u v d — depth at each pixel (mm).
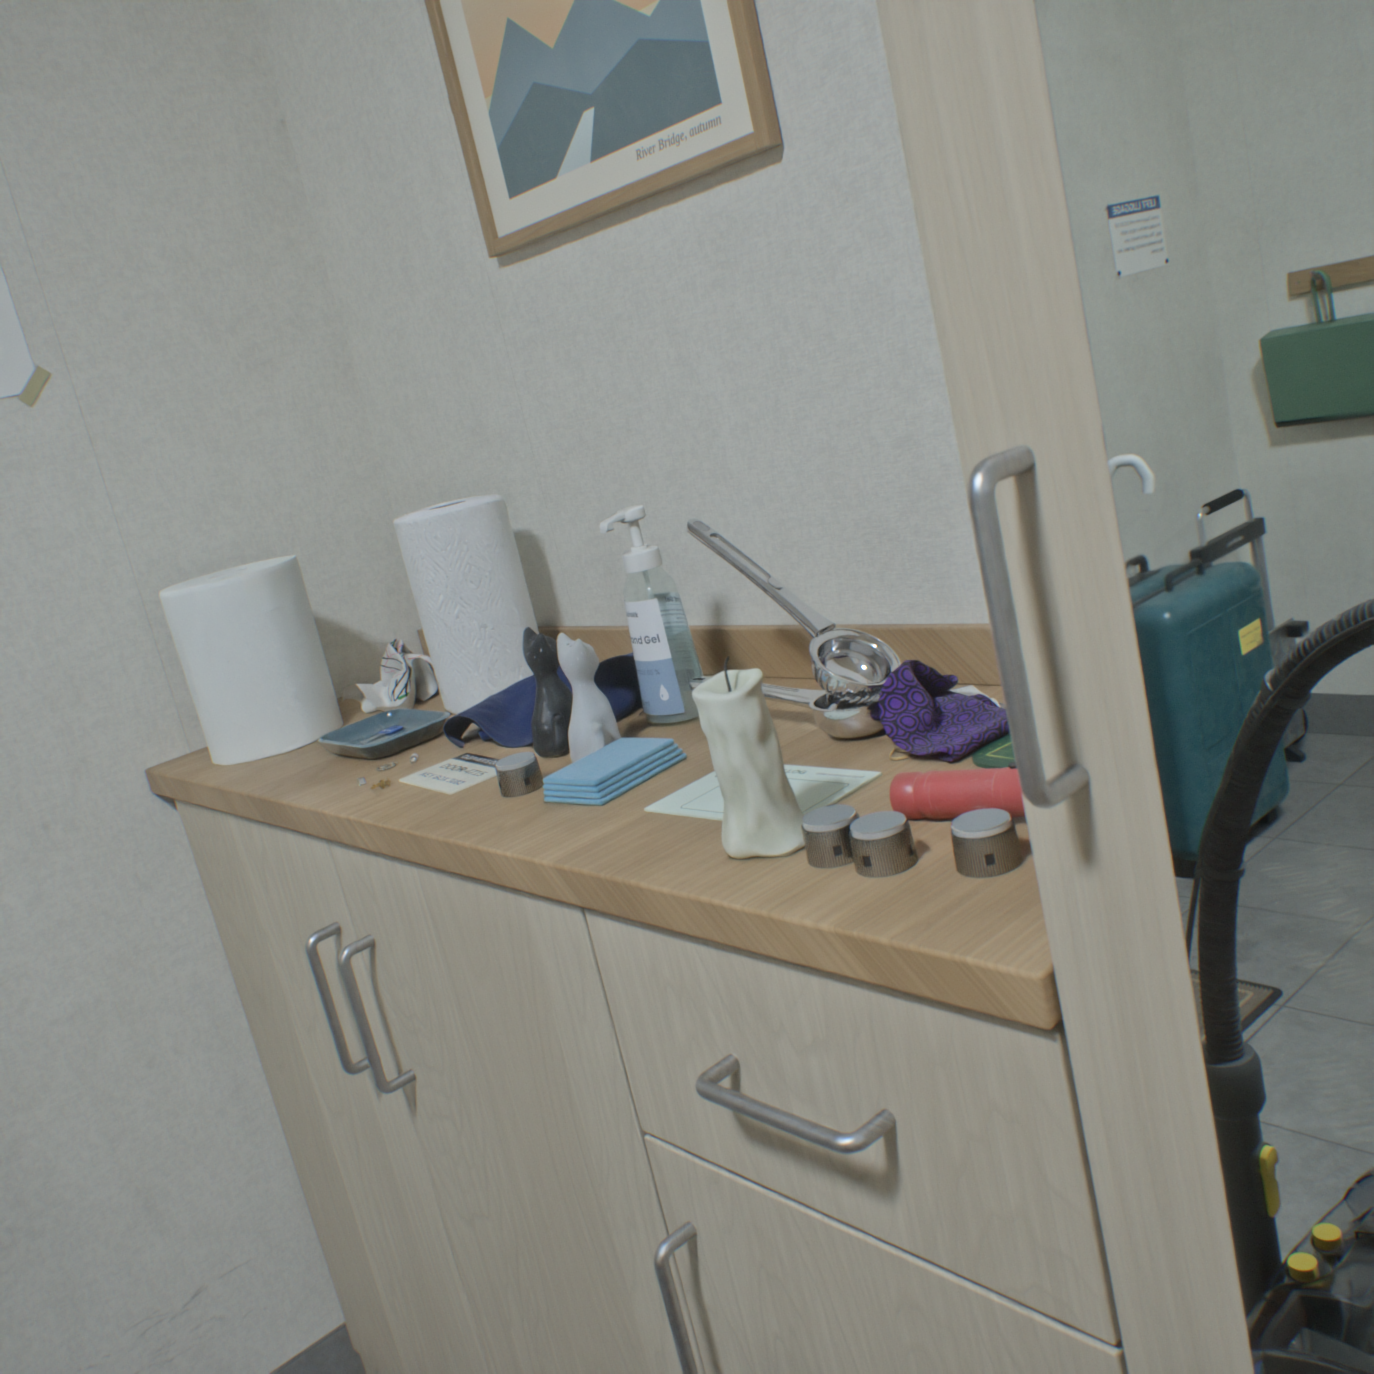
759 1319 945
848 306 1122
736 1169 906
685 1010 891
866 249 1090
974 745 956
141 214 1586
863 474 1167
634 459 1392
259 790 1359
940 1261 773
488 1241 1275
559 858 952
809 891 794
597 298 1356
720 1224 944
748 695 837
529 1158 1148
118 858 1585
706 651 1377
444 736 1399
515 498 1577
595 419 1419
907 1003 724
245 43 1660
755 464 1262
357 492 1768
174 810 1625
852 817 821
